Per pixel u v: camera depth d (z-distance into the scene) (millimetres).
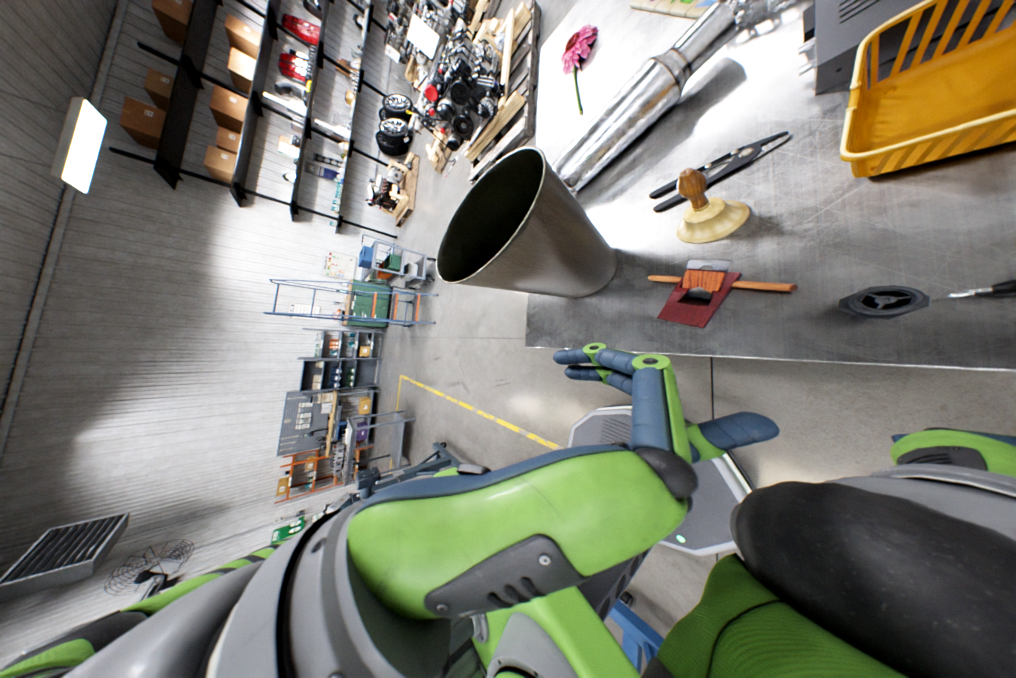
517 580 58
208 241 4088
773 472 809
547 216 265
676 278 361
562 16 1946
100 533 2862
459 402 2511
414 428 3426
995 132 203
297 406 4720
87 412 3312
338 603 54
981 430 569
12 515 2969
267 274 4546
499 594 58
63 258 3242
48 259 3167
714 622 68
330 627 50
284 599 56
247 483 4278
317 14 4896
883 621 58
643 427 82
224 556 3239
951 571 58
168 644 53
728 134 346
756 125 324
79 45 3171
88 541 2813
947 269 213
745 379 887
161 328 3742
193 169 4011
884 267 237
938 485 97
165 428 3731
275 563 63
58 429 3175
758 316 301
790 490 90
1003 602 53
